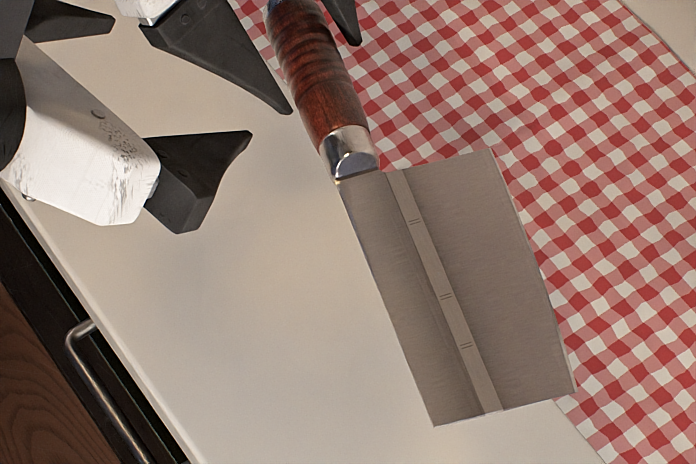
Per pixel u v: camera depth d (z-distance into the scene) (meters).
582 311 0.815
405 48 0.903
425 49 0.903
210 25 0.752
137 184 0.598
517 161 0.862
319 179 0.859
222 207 0.851
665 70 0.893
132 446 0.874
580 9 0.917
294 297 0.822
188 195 0.607
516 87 0.888
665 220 0.842
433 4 0.920
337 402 0.791
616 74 0.891
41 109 0.585
